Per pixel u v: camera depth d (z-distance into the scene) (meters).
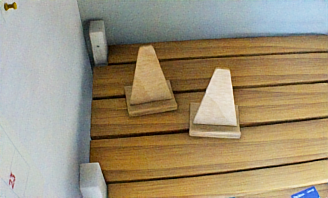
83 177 0.505
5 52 0.313
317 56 0.804
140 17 0.786
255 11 0.807
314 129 0.664
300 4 0.801
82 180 0.502
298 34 0.881
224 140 0.646
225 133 0.638
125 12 0.769
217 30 0.844
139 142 0.641
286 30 0.866
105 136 0.652
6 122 0.285
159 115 0.682
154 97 0.689
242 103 0.705
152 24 0.806
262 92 0.725
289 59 0.794
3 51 0.308
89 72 0.861
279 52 0.811
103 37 0.736
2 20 0.307
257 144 0.641
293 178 0.594
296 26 0.858
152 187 0.582
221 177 0.596
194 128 0.656
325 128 0.666
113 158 0.617
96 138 0.654
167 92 0.689
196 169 0.606
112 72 0.755
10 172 0.285
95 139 0.657
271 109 0.696
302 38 0.846
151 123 0.669
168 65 0.771
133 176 0.595
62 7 0.581
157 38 0.843
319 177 0.595
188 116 0.681
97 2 0.737
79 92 0.704
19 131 0.338
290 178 0.594
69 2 0.645
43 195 0.395
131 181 0.595
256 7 0.797
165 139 0.646
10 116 0.317
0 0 0.300
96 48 0.757
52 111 0.479
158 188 0.581
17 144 0.306
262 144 0.641
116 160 0.615
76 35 0.707
